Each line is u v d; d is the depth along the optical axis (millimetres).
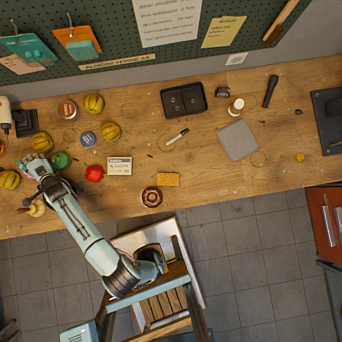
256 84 1216
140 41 826
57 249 1968
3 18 631
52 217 1130
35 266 1952
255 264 2026
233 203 2054
